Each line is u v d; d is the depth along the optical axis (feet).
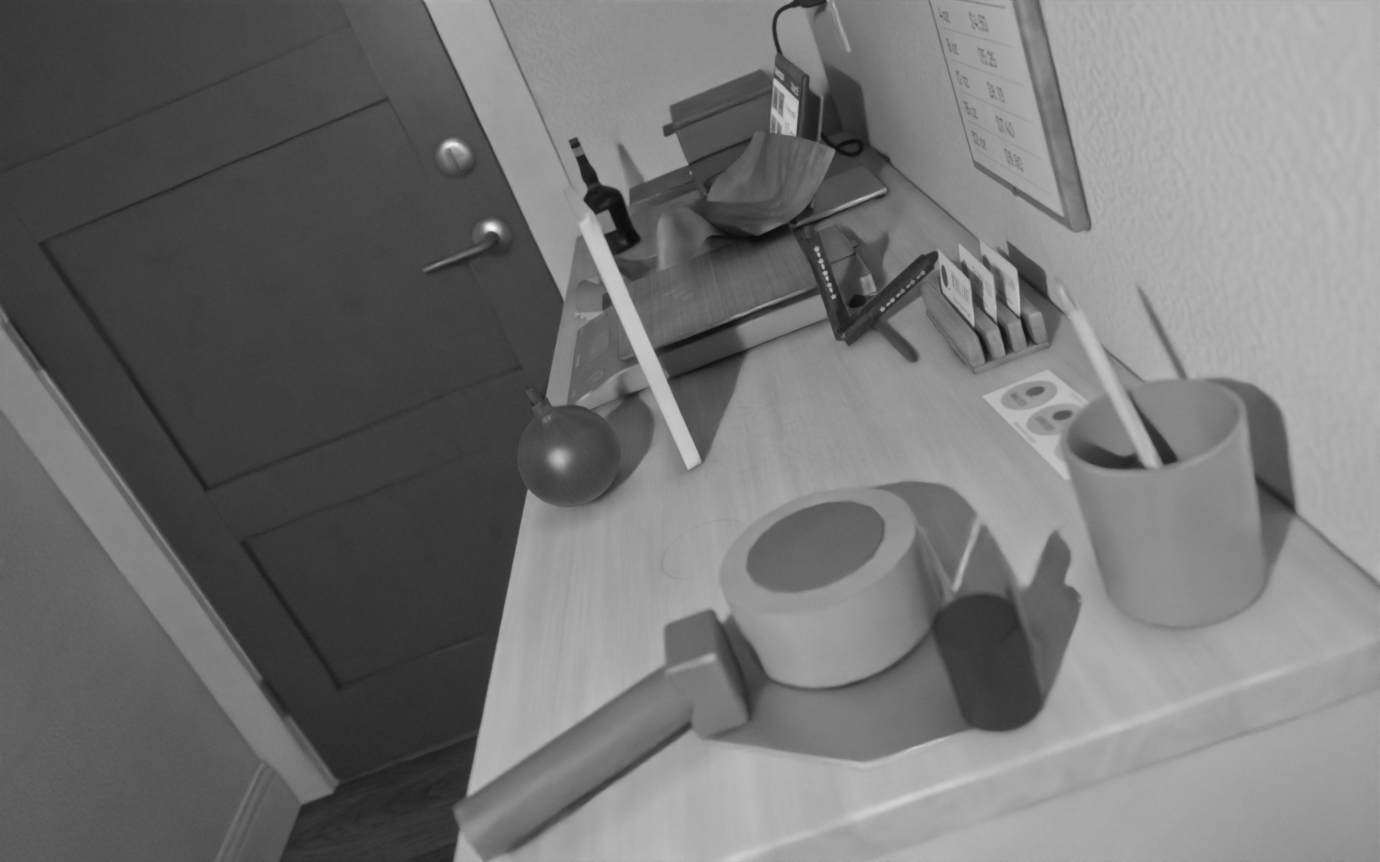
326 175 5.627
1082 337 1.697
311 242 5.763
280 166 5.591
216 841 6.328
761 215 3.937
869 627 1.718
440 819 6.502
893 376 2.717
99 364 5.895
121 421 6.039
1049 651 1.668
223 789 6.559
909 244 3.535
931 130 3.472
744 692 1.800
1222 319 1.762
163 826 5.956
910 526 1.800
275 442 6.217
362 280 5.868
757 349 3.216
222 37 5.319
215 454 6.219
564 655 2.155
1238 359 1.759
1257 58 1.355
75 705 5.659
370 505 6.427
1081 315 1.701
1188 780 1.586
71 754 5.512
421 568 6.629
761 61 5.504
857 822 1.527
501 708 2.074
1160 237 1.894
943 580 1.729
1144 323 2.145
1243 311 1.672
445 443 6.244
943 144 3.372
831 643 1.722
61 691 5.601
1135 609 1.636
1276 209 1.451
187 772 6.304
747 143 4.760
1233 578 1.558
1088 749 1.504
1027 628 1.650
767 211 3.979
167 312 5.859
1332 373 1.467
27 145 5.456
